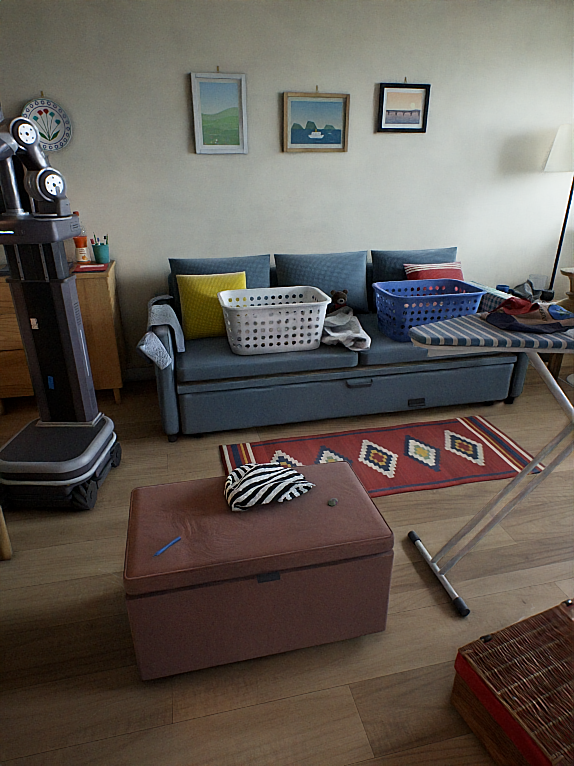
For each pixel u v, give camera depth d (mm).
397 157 3123
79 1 2477
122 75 2637
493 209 3404
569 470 2322
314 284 3012
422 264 3142
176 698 1331
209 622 1310
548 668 1194
